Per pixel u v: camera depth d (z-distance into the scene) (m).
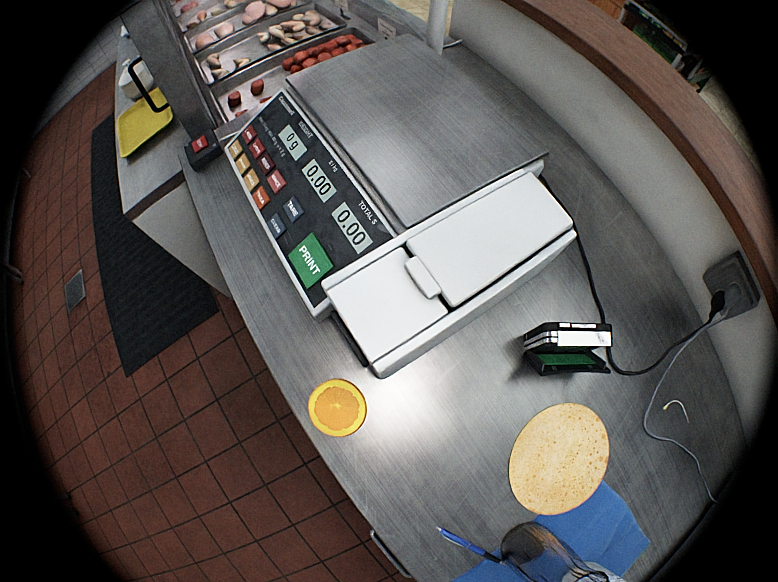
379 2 0.964
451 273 0.365
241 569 1.104
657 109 0.329
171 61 0.435
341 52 0.844
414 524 0.430
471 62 0.692
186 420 1.304
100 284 1.485
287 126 0.505
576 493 0.431
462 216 0.384
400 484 0.449
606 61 0.353
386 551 0.495
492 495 0.441
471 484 0.447
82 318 1.427
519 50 0.587
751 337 0.384
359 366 0.497
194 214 0.826
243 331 1.422
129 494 1.171
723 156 0.309
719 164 0.302
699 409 0.461
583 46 0.370
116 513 1.126
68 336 1.395
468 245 0.374
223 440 1.286
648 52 0.376
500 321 0.516
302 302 0.524
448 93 0.480
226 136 0.611
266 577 1.100
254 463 1.263
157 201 0.701
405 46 0.520
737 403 0.451
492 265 0.367
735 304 0.382
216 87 0.835
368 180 0.434
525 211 0.387
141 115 0.742
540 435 0.464
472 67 0.685
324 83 0.488
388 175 0.432
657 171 0.474
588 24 0.381
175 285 1.476
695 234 0.455
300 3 1.053
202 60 0.937
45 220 1.639
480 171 0.435
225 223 0.564
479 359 0.500
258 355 1.394
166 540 1.115
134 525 1.119
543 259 0.384
